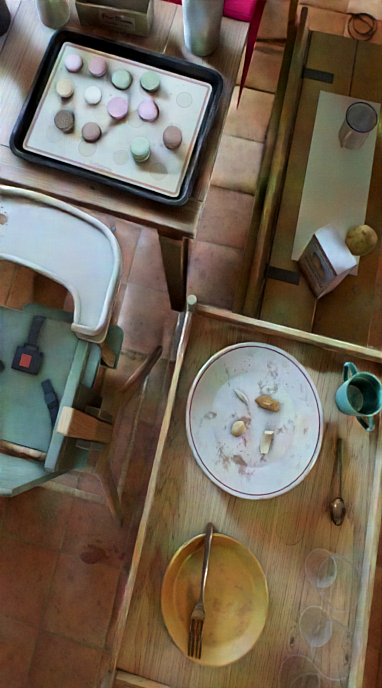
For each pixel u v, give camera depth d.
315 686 0.729
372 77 1.307
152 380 1.590
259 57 1.878
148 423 1.562
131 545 1.473
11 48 0.997
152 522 0.787
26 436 1.001
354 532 0.778
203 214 1.726
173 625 0.737
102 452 1.098
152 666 0.739
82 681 1.390
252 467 0.776
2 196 0.885
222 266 1.679
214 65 0.979
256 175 1.758
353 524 0.781
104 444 1.011
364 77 1.307
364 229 1.127
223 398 0.803
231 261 1.683
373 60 1.319
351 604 0.754
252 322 0.834
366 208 1.217
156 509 0.792
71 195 0.916
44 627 1.425
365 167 1.242
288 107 1.208
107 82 0.967
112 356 1.229
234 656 0.723
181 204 0.890
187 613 0.749
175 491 0.798
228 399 0.802
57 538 1.481
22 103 0.966
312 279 1.140
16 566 1.465
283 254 1.192
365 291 1.166
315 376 0.838
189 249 1.695
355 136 1.200
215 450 0.780
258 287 1.134
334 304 1.160
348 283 1.171
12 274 1.685
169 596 0.749
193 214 0.903
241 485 0.760
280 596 0.758
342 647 0.740
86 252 0.856
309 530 0.780
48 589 1.452
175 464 0.808
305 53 1.329
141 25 0.974
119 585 1.448
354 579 0.762
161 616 0.755
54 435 0.791
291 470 0.765
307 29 1.316
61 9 0.981
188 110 0.949
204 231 1.711
